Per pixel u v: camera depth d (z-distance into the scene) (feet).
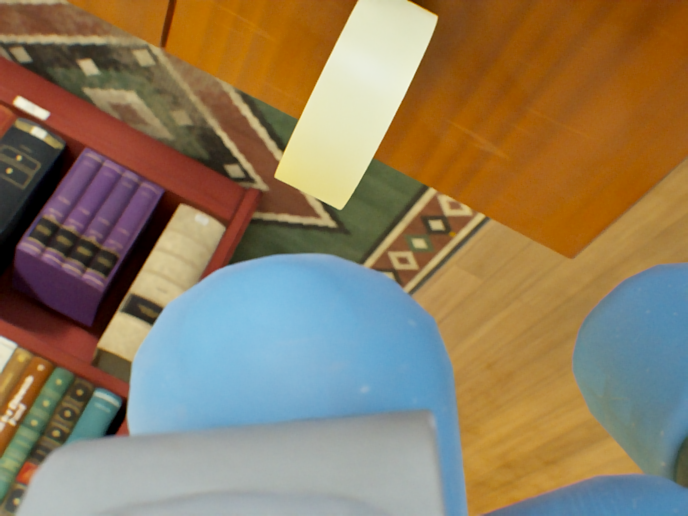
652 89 0.751
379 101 0.660
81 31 4.546
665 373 0.309
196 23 0.869
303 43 0.843
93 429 4.147
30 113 4.773
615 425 0.334
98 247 4.594
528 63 0.774
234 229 4.896
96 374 4.243
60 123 4.812
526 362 5.560
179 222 4.872
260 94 0.917
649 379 0.315
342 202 0.722
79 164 4.777
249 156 4.875
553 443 6.234
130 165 4.852
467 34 0.772
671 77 0.736
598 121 0.797
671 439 0.301
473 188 0.919
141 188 4.846
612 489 0.246
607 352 0.338
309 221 5.151
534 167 0.867
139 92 4.766
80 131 4.835
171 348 0.196
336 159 0.682
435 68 0.813
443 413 0.202
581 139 0.820
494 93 0.812
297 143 0.682
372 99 0.660
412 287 5.319
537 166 0.865
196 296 0.206
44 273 4.552
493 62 0.786
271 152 4.786
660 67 0.732
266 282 0.195
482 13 0.750
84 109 4.953
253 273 0.200
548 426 6.077
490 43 0.771
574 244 0.934
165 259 4.727
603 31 0.724
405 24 0.678
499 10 0.742
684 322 0.316
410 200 4.710
